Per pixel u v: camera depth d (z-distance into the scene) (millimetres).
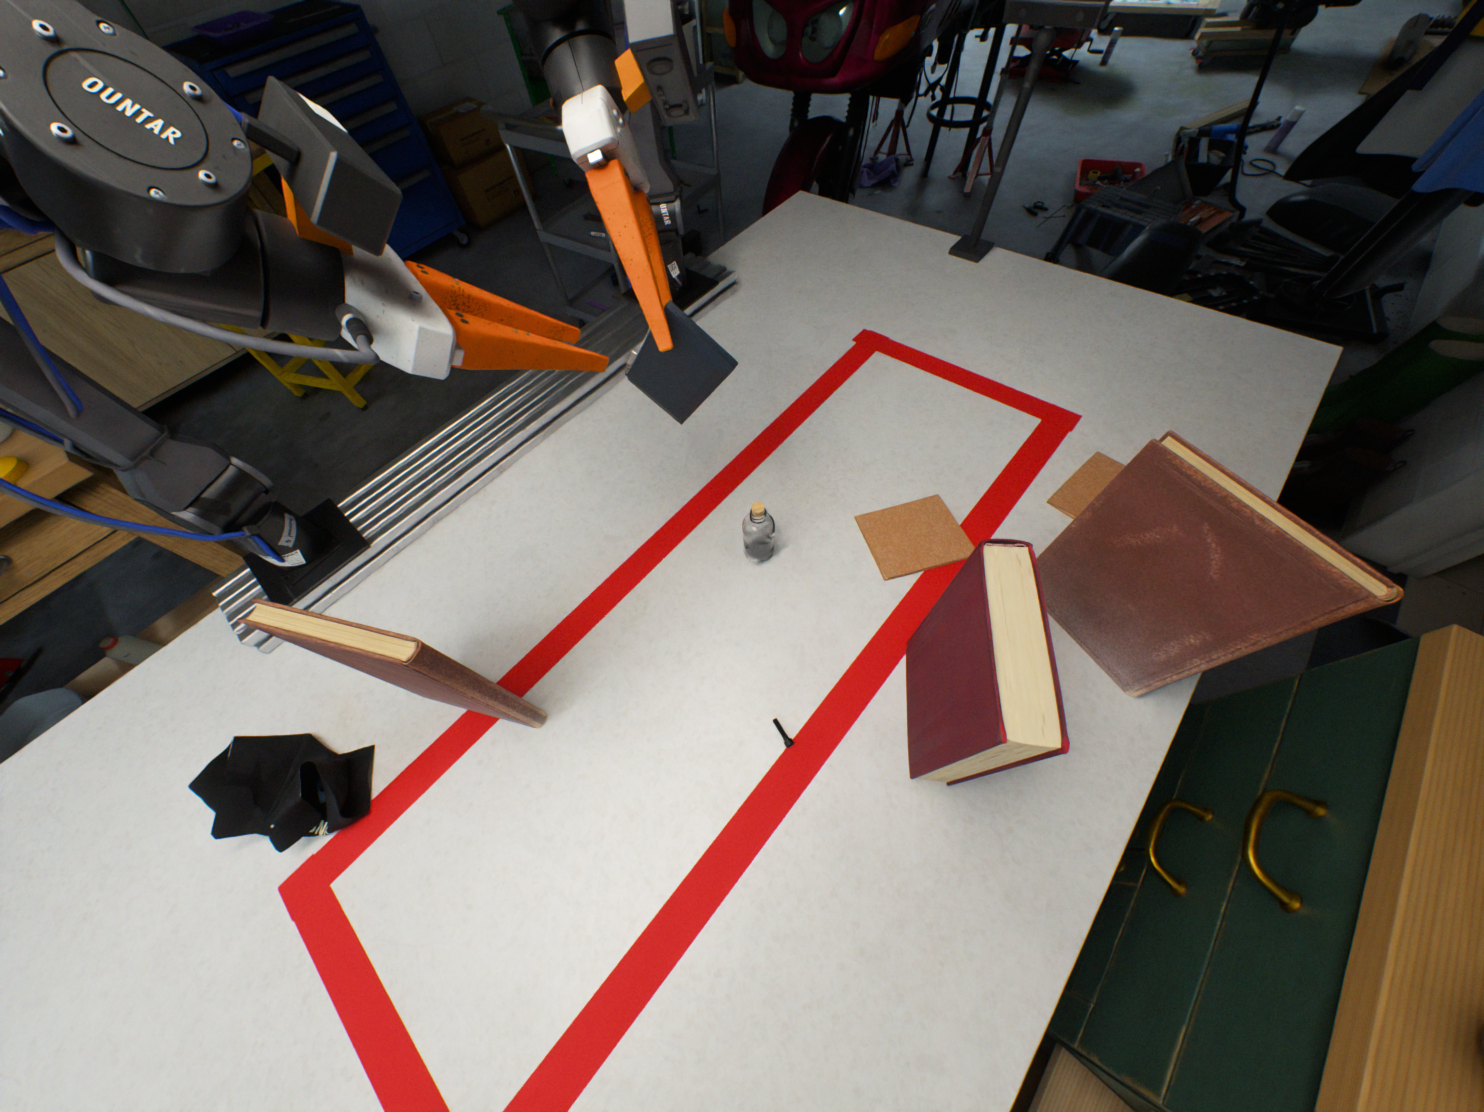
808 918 435
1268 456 633
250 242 219
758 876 455
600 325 854
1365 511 1389
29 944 485
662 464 728
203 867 506
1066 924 416
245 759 511
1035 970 403
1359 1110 317
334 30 1964
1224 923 494
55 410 409
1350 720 510
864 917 432
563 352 339
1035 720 301
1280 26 1769
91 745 587
